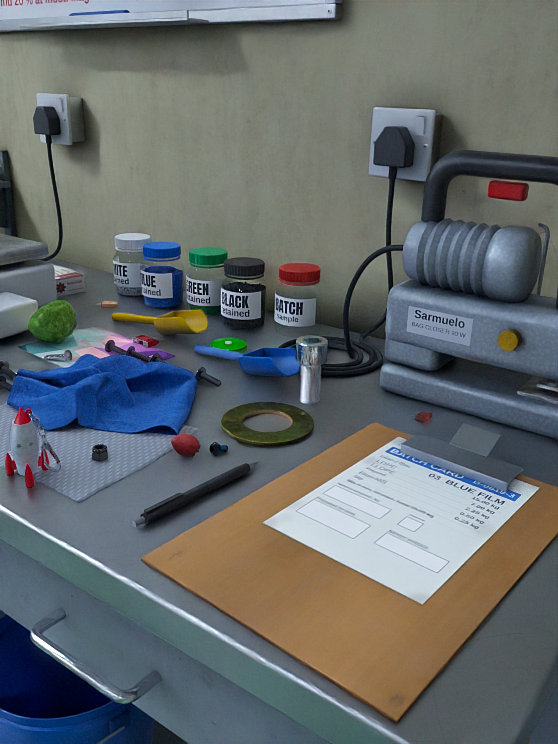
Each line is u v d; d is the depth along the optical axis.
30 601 0.677
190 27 1.103
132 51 1.187
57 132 1.283
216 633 0.474
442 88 0.899
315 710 0.434
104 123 1.275
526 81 0.838
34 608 0.676
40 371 0.865
